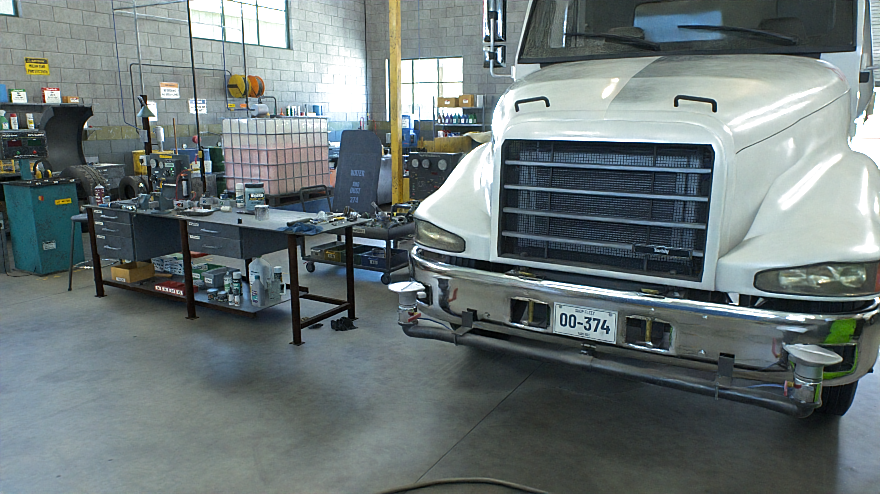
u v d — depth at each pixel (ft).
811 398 7.799
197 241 15.727
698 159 8.960
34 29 27.075
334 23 43.749
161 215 16.145
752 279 8.645
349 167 21.723
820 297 8.400
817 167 9.854
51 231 20.658
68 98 28.003
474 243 10.711
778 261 8.487
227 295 16.768
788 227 9.025
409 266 11.729
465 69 44.124
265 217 15.512
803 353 7.788
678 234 9.307
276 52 39.335
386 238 19.027
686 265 9.120
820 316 8.252
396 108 24.954
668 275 9.139
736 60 11.089
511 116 10.303
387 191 34.774
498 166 10.222
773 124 9.125
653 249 9.160
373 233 19.238
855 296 8.371
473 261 12.983
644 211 9.317
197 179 25.317
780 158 9.250
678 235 9.314
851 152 10.590
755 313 8.474
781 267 8.467
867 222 8.951
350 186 21.653
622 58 12.878
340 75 44.878
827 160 10.059
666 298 9.016
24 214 20.386
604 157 9.509
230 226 15.029
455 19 43.807
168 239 18.008
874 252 8.385
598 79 10.782
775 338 8.424
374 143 21.274
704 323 8.802
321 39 42.772
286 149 26.552
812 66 10.712
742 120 8.842
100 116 29.997
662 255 9.108
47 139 22.533
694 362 9.012
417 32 45.467
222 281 17.699
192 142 34.652
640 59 12.351
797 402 7.878
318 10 42.221
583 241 9.700
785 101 9.397
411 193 24.549
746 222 9.064
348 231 15.833
